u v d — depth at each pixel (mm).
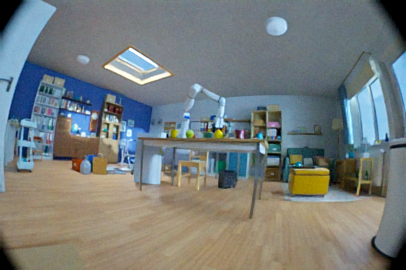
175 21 1795
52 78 2375
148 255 602
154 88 4541
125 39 2109
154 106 6512
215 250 728
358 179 1479
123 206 1238
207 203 1706
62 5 858
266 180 3693
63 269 219
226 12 1557
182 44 2410
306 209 1302
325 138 3370
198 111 5450
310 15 1160
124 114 5259
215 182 3234
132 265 486
